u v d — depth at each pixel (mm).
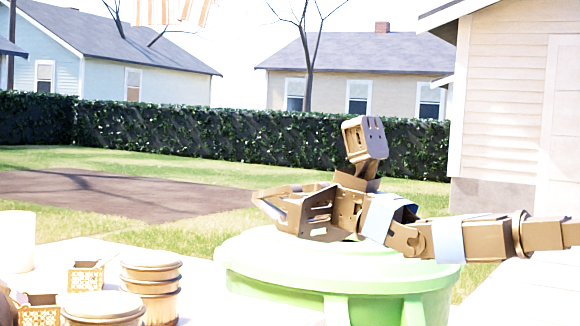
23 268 1136
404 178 12184
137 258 886
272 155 13385
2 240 1119
